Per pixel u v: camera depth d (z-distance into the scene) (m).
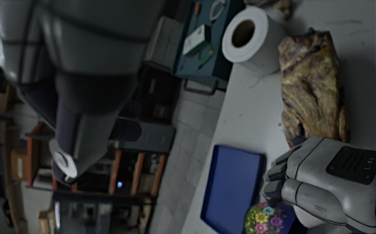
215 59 0.643
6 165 1.800
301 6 0.365
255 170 0.428
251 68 0.434
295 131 0.245
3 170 1.796
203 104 2.055
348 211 0.075
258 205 0.328
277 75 0.421
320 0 0.314
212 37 0.737
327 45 0.208
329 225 0.238
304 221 0.225
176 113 2.584
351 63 0.257
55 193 2.001
